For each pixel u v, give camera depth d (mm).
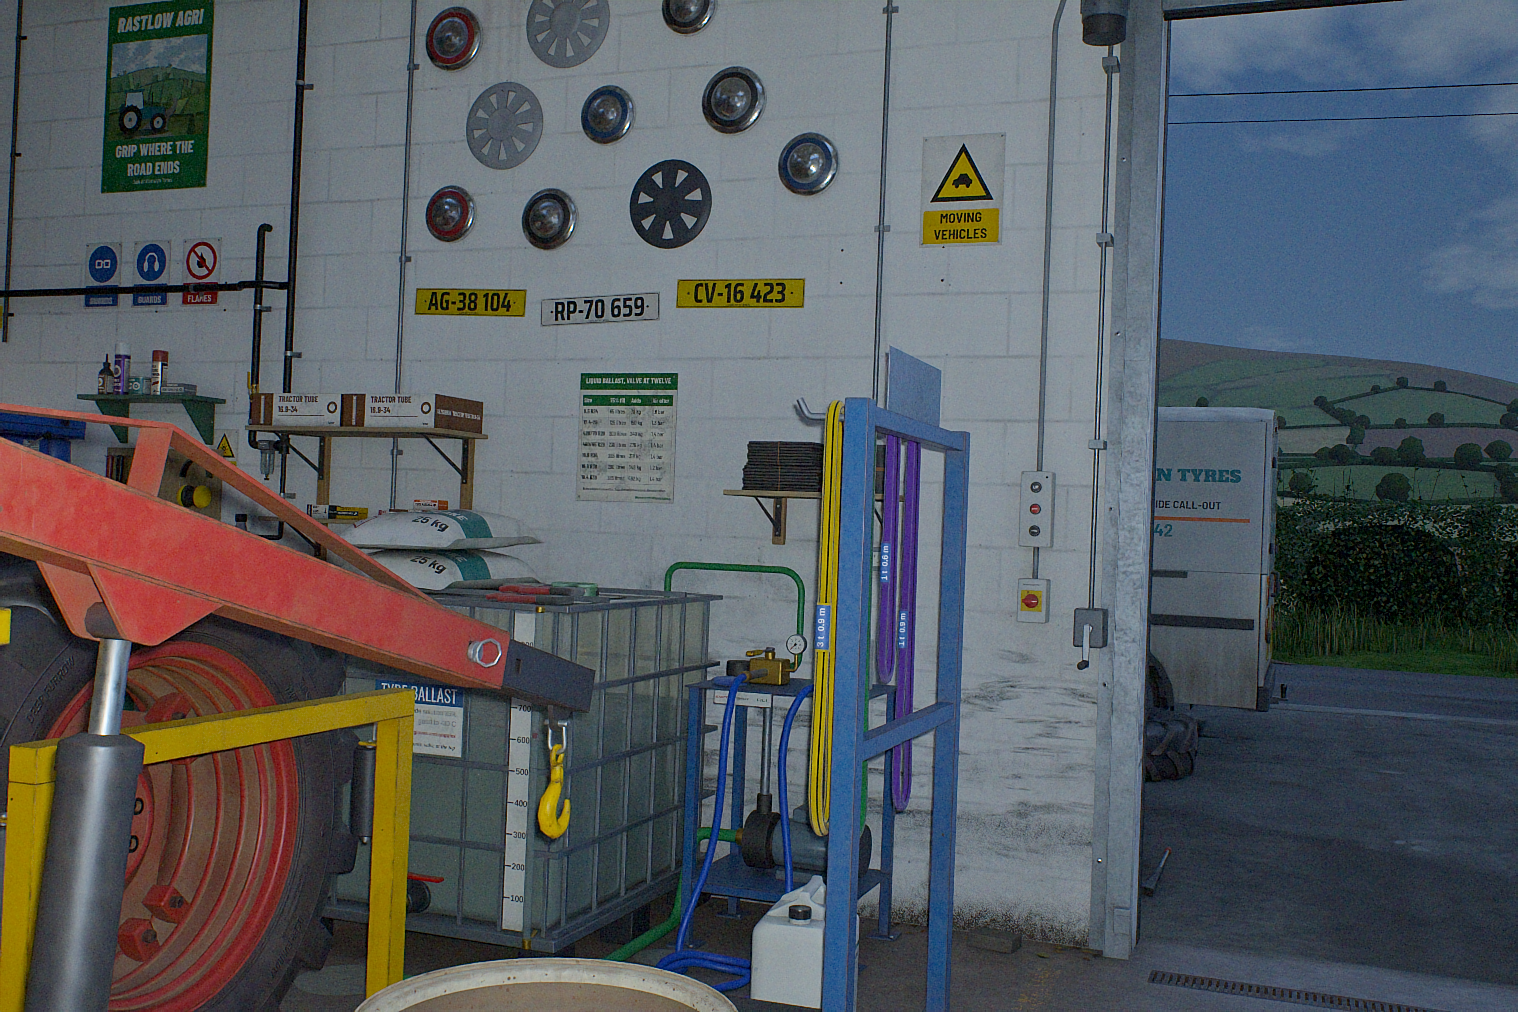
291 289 6072
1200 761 9241
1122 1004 4315
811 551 5290
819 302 5306
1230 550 9262
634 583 5540
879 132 5243
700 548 5447
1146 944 4971
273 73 6214
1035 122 5043
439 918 4420
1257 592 9188
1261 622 9179
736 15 5455
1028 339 5030
